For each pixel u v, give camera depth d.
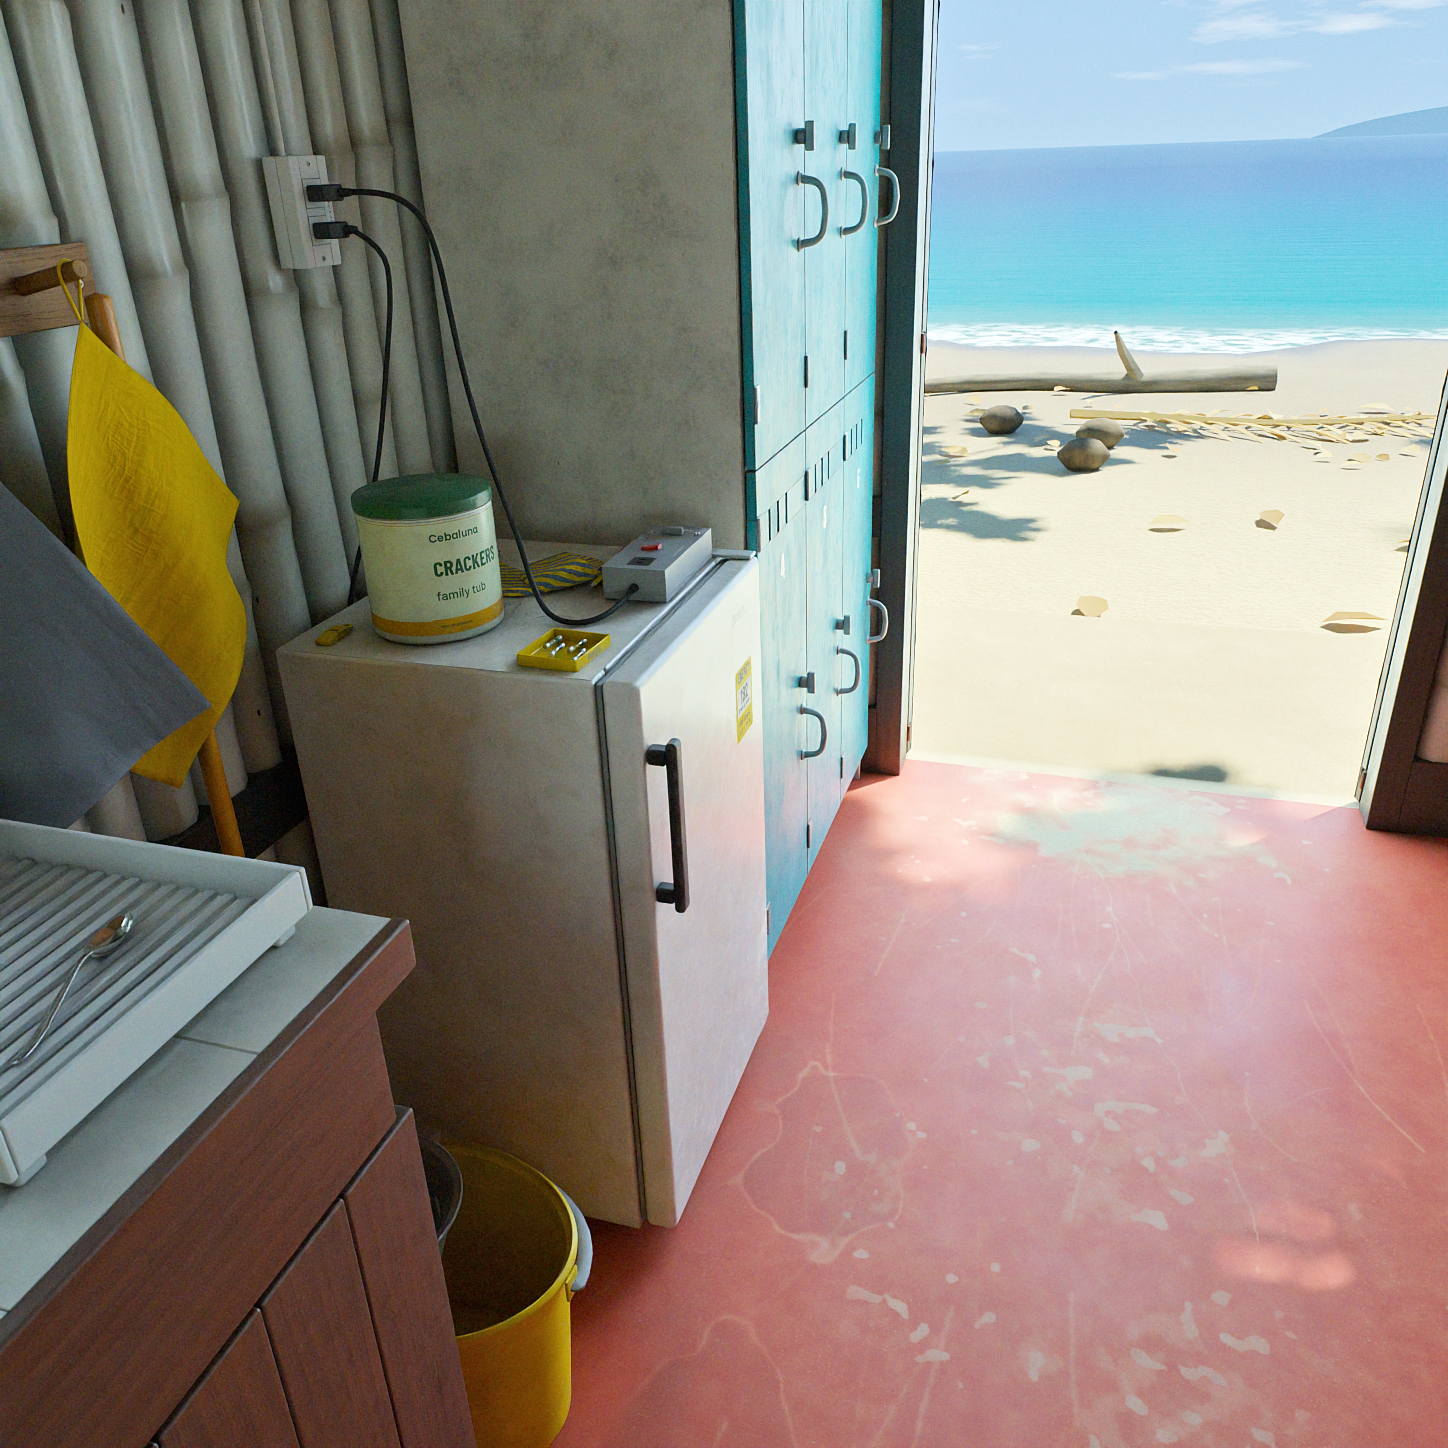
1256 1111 1.817
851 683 2.516
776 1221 1.659
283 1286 0.776
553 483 1.774
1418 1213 1.635
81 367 1.055
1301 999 2.049
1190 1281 1.550
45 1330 0.567
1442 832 2.498
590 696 1.283
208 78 1.306
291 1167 0.775
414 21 1.555
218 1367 0.721
